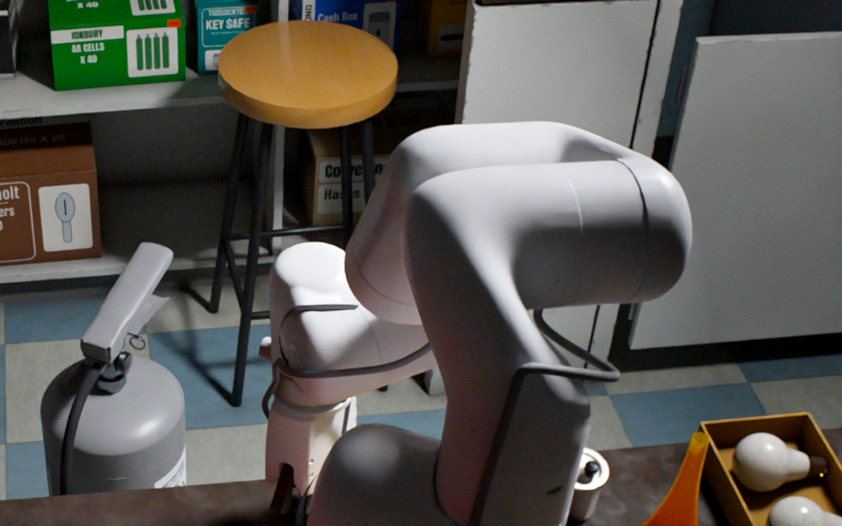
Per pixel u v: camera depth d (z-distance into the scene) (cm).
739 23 298.1
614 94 240.8
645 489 144.0
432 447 89.2
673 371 285.1
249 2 276.6
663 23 232.4
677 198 80.4
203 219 315.1
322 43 258.1
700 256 261.7
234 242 308.2
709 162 248.1
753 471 139.1
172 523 143.7
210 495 146.4
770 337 276.0
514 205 79.0
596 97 241.0
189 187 324.9
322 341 113.5
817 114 242.8
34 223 298.9
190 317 305.0
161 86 282.9
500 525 83.6
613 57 236.1
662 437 270.9
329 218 305.4
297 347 115.1
